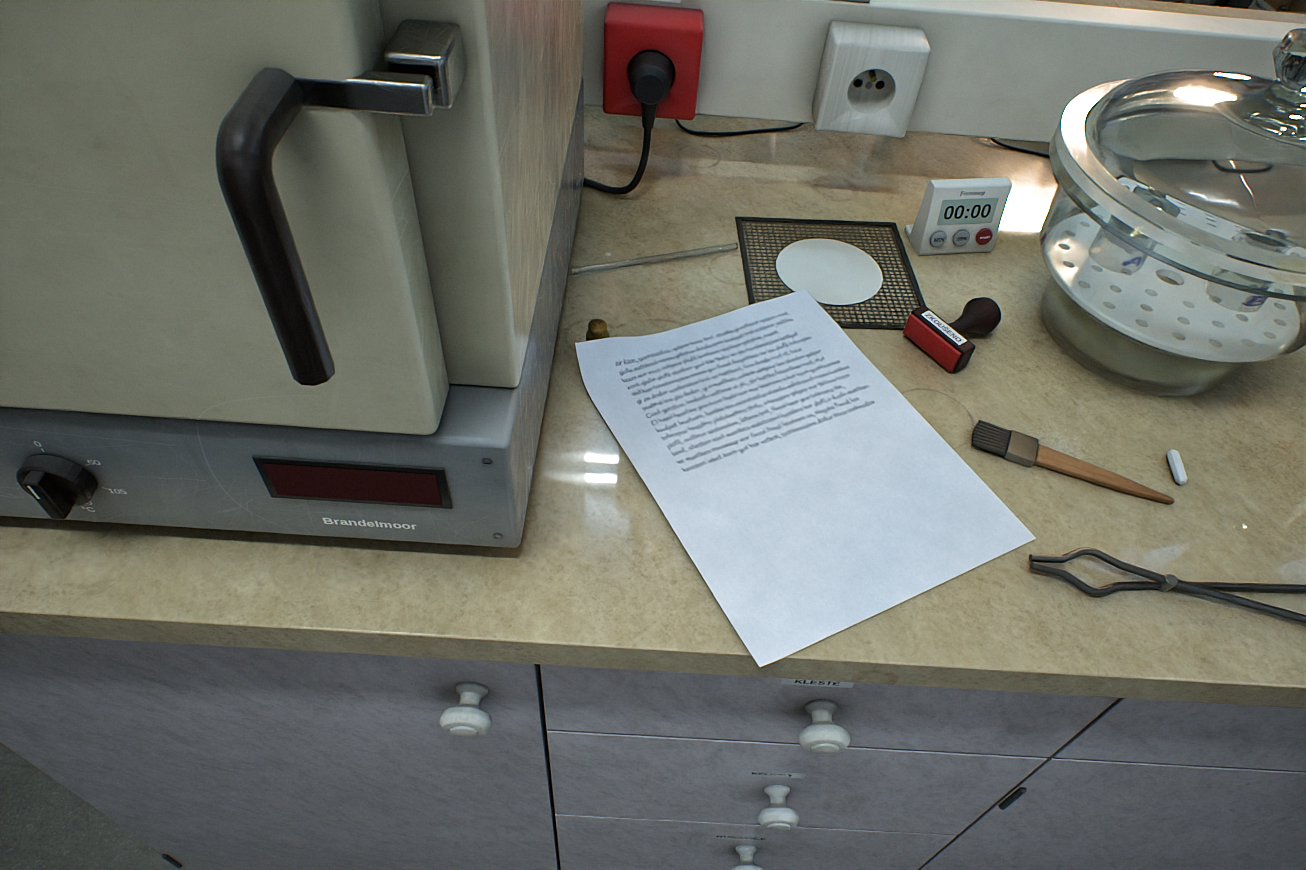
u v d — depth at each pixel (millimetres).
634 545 530
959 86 742
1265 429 639
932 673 498
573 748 662
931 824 785
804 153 854
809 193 807
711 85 748
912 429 611
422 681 574
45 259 340
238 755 696
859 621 504
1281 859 839
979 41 712
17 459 449
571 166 644
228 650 546
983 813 764
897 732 619
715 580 515
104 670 575
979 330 672
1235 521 577
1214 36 704
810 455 588
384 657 547
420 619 486
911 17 699
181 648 546
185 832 879
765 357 651
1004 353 675
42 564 491
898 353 666
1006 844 827
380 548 515
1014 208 815
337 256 334
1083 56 719
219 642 493
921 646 497
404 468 442
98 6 263
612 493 555
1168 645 510
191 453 440
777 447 590
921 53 680
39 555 495
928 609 514
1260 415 649
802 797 737
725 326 671
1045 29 703
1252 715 578
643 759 676
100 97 286
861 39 679
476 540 496
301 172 306
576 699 590
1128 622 518
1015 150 889
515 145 387
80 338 373
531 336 487
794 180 820
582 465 569
